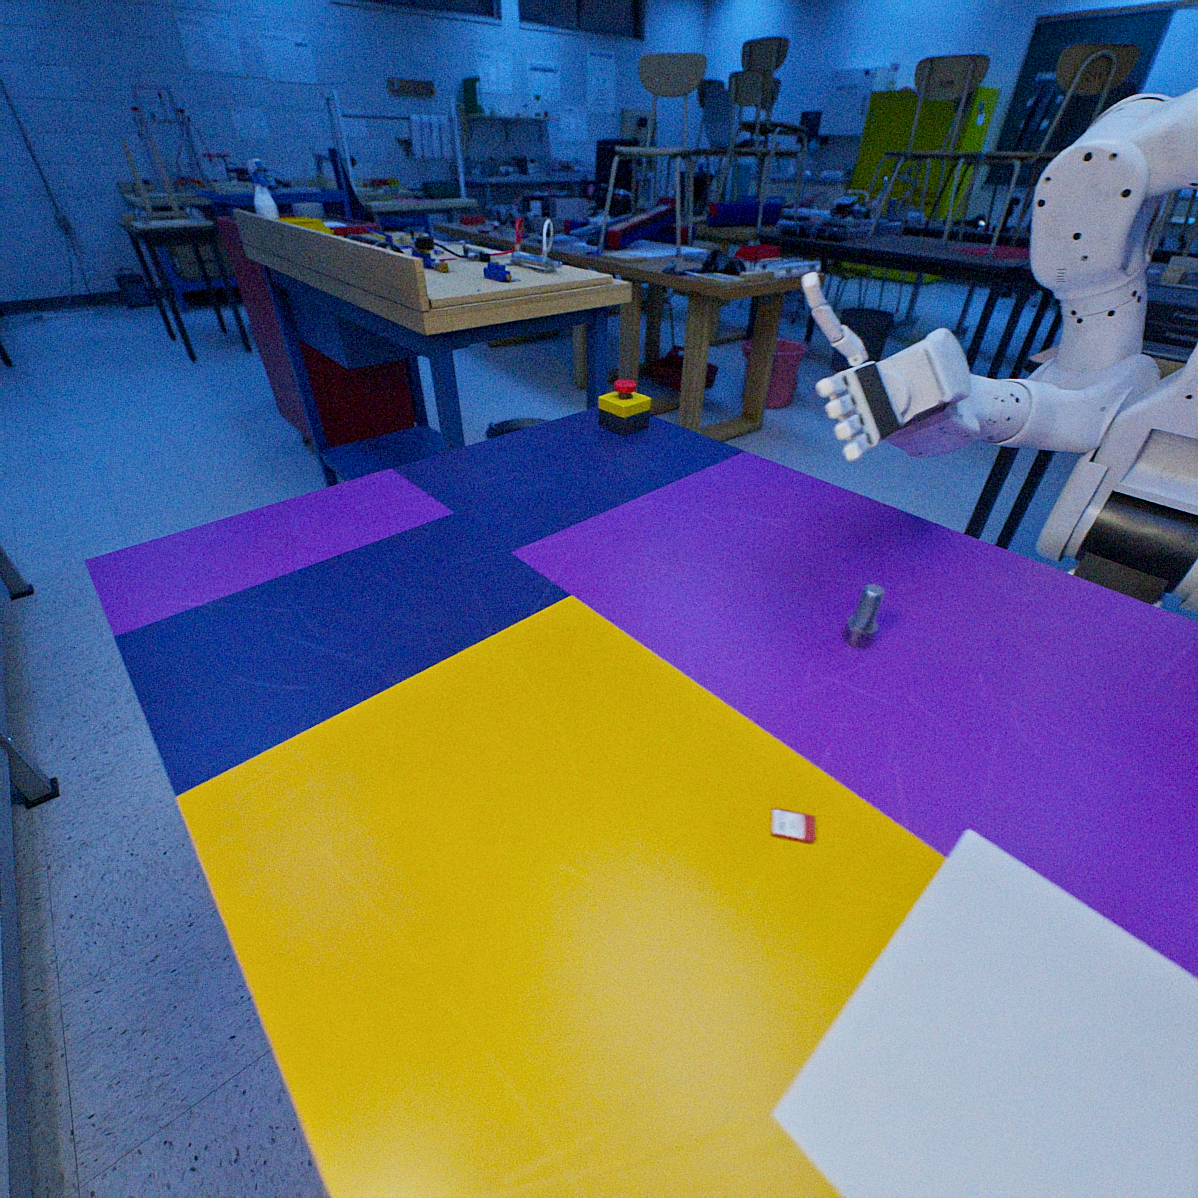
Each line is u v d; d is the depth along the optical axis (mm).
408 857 435
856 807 472
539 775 493
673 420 3201
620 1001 363
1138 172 641
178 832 1260
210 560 741
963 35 5777
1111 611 679
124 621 645
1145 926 402
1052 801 479
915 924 401
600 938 392
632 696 565
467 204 4903
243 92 5212
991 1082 334
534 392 3539
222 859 432
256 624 643
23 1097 781
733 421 3058
